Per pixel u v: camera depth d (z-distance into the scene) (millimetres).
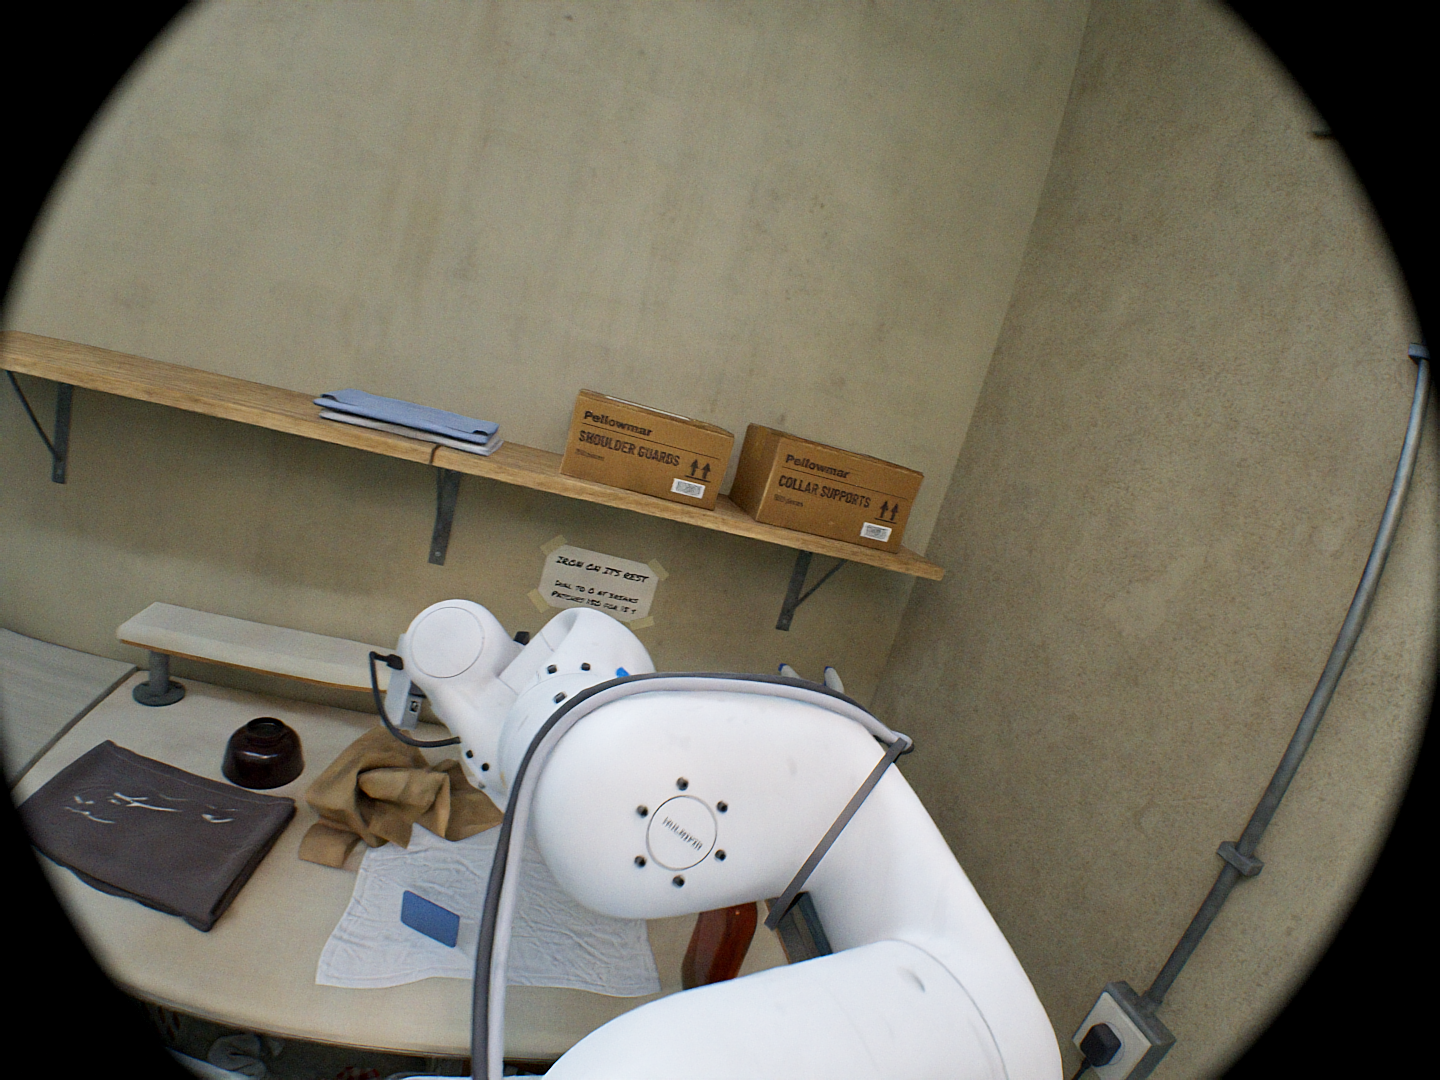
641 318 1081
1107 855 773
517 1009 681
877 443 1231
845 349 1169
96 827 657
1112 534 884
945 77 1073
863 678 1367
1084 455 963
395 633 1134
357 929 713
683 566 1215
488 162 969
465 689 460
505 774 309
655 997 749
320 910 721
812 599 1291
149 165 853
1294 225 672
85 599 997
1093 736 842
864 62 1040
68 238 846
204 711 989
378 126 920
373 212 952
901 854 226
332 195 932
